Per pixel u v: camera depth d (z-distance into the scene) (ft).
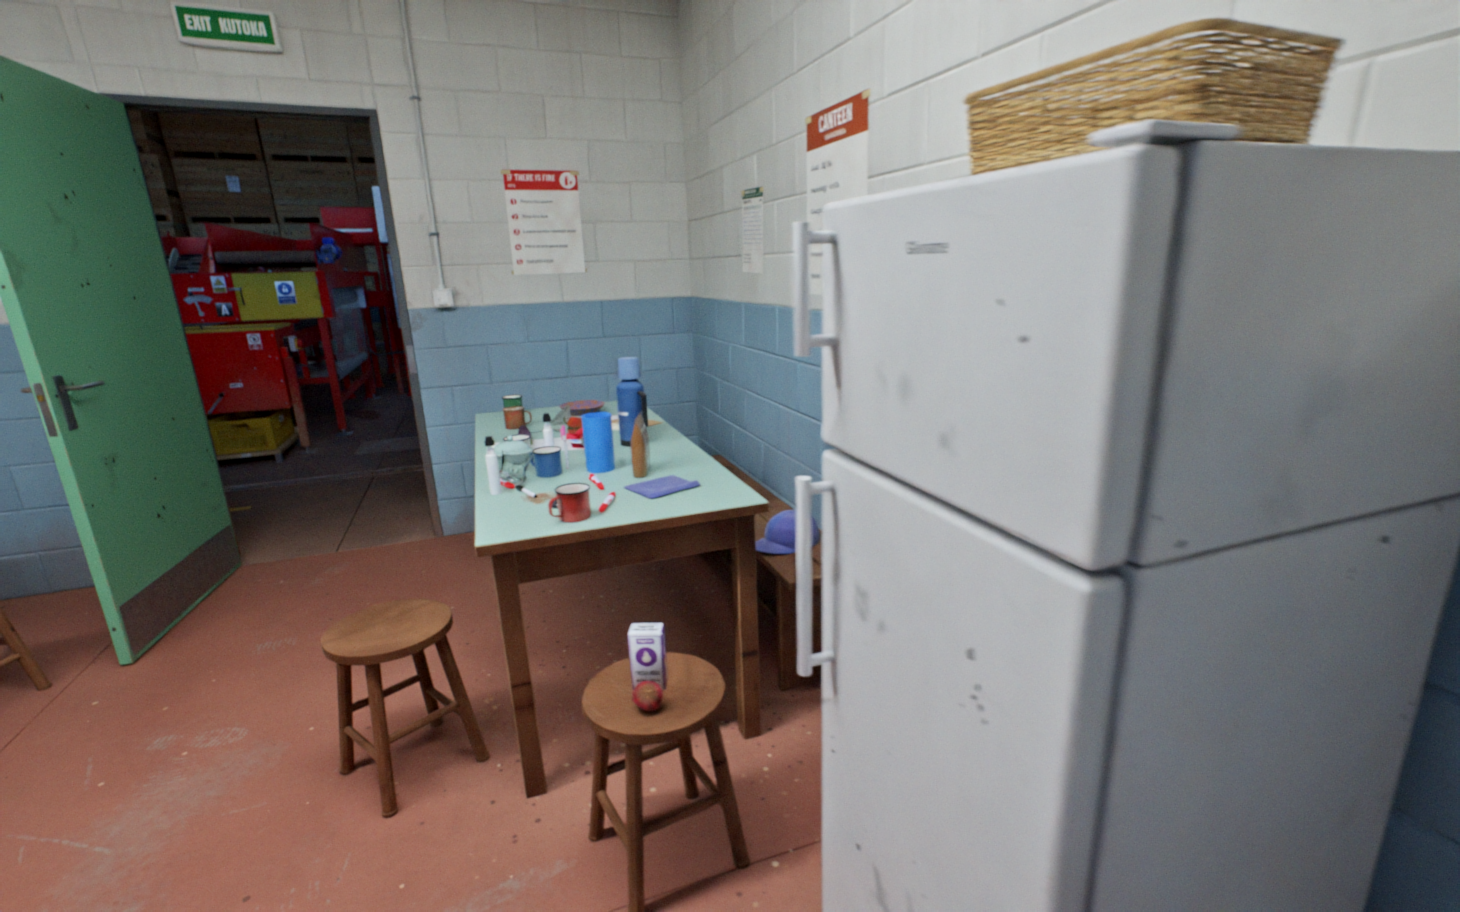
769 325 9.544
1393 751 3.032
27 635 9.216
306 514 13.641
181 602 9.496
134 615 8.517
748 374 10.545
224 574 10.672
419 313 11.329
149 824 5.954
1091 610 2.105
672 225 12.465
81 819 6.039
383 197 10.737
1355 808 3.036
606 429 7.081
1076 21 4.321
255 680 8.030
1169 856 2.597
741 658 6.594
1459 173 2.219
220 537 10.663
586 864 5.435
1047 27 4.540
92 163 8.630
